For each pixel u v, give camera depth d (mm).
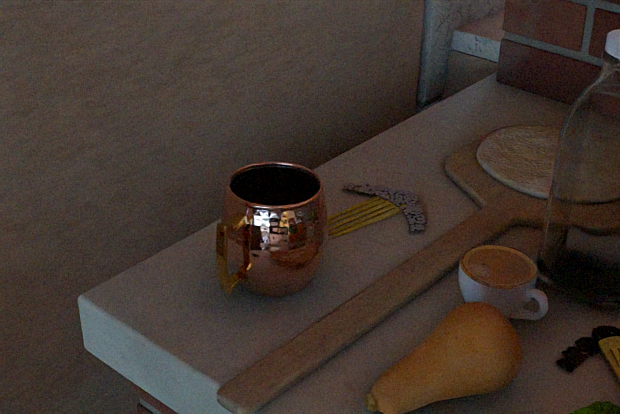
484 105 1118
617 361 661
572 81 1114
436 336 614
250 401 607
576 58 1102
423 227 833
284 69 1061
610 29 1051
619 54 645
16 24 738
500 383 607
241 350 673
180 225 1009
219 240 681
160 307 719
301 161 1157
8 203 800
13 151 784
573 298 744
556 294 749
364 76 1207
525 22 1127
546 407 621
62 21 777
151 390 703
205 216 1039
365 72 1205
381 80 1246
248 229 691
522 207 861
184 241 810
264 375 632
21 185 805
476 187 895
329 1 1085
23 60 758
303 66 1089
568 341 690
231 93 1000
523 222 846
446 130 1044
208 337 686
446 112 1093
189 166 986
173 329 694
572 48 1096
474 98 1137
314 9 1067
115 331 705
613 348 674
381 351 677
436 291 750
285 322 706
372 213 860
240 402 606
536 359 670
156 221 974
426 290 751
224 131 1013
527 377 651
